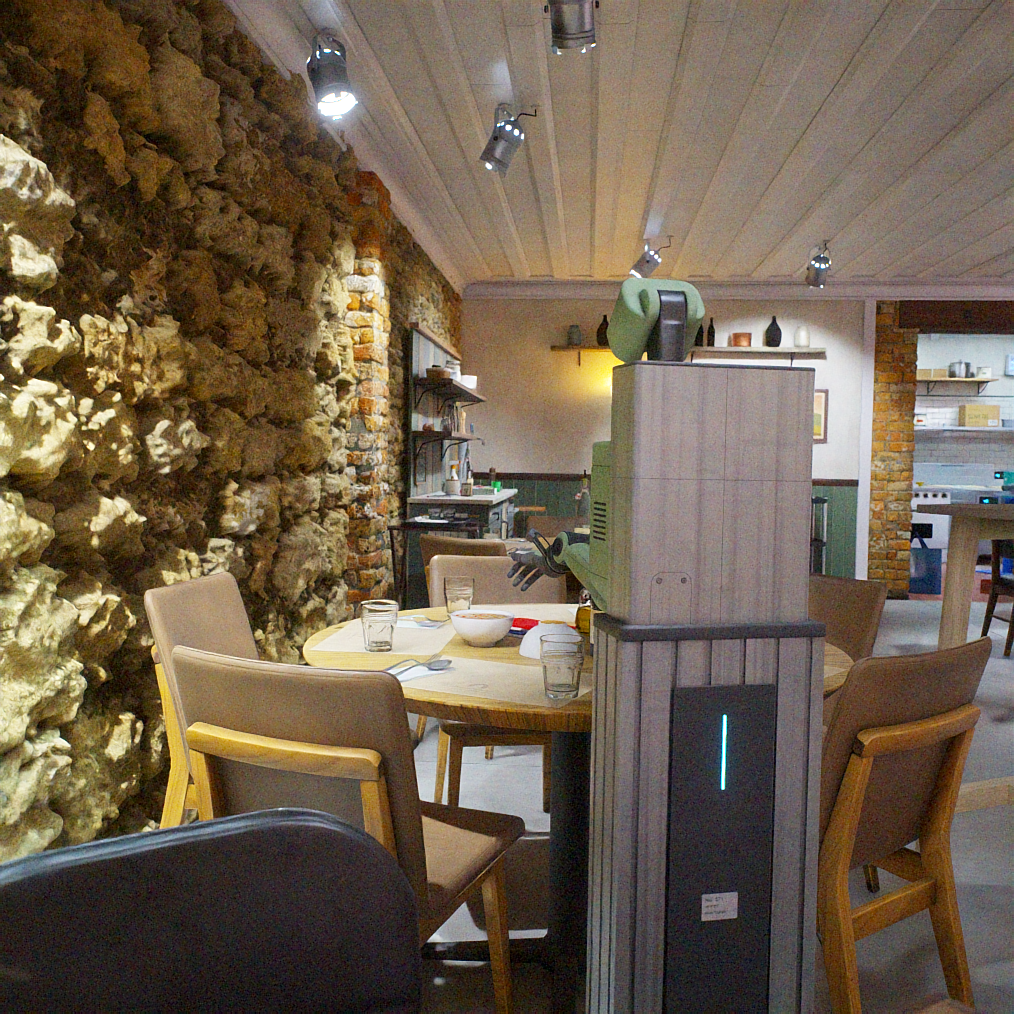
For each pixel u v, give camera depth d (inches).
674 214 242.71
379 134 181.19
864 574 329.77
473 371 339.71
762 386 46.44
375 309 185.95
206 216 115.25
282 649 151.32
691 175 209.21
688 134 180.07
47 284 82.49
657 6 131.48
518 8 130.73
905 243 270.05
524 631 87.75
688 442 45.78
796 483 47.02
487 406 339.74
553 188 217.79
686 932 46.11
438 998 82.63
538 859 111.58
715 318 331.62
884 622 282.54
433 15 133.26
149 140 106.00
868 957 90.78
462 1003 81.94
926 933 95.63
